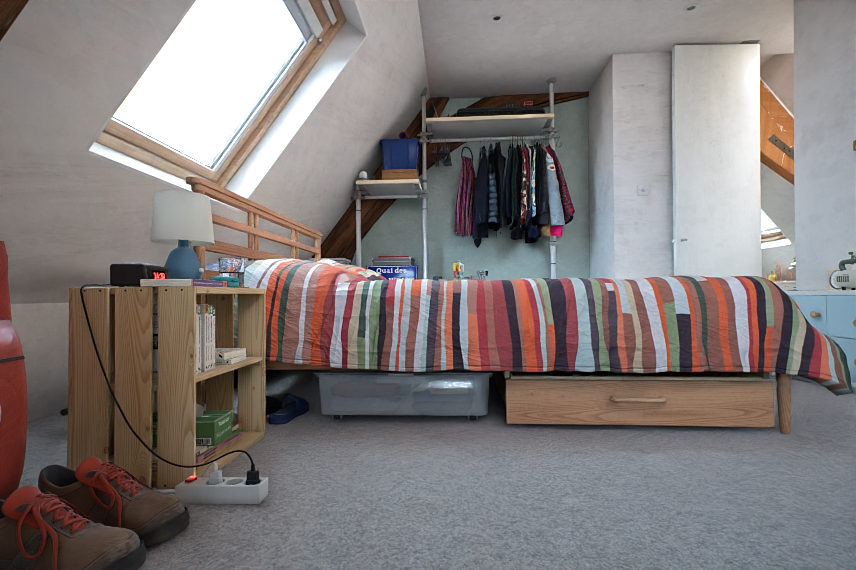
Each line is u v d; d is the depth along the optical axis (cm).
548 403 157.5
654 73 371.2
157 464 113.6
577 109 443.6
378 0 263.4
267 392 225.3
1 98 133.2
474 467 124.6
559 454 134.2
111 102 162.3
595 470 122.1
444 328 154.5
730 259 357.7
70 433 115.0
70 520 77.9
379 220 453.5
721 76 359.6
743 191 358.8
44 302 196.0
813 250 283.8
